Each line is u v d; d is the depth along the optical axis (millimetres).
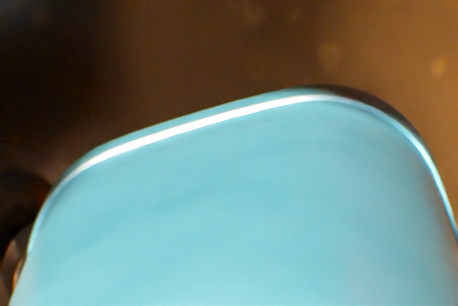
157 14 231
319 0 246
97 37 227
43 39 222
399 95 263
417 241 116
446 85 268
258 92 247
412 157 155
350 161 133
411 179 141
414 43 261
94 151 171
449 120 272
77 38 225
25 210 232
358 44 254
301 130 145
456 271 122
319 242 102
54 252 123
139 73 233
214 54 239
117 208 128
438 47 264
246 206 112
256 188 118
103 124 233
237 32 240
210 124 164
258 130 149
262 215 108
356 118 157
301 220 107
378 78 259
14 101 223
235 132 152
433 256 116
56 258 119
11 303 124
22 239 220
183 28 234
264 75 246
